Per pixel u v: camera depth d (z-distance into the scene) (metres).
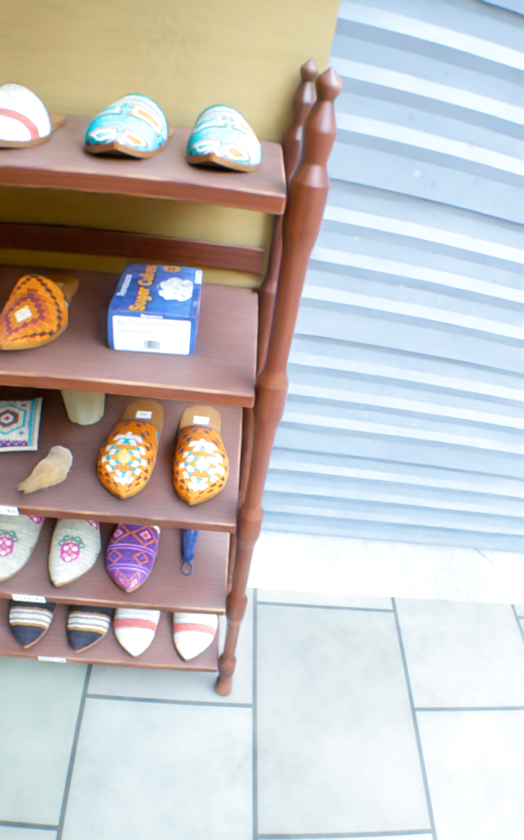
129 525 0.977
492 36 0.703
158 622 1.172
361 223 0.944
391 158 0.851
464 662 1.420
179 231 0.760
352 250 0.988
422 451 1.402
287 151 0.651
